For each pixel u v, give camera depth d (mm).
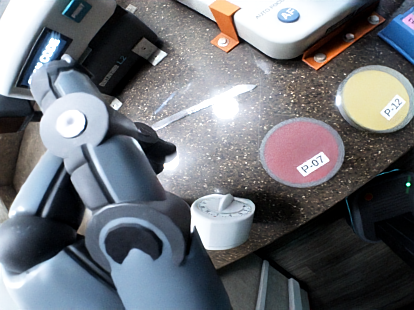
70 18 94
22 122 158
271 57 175
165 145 83
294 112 185
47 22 85
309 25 116
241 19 128
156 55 197
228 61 186
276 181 206
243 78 187
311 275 1201
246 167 210
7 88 104
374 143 172
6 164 323
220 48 182
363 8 119
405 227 650
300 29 119
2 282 185
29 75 111
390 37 131
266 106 190
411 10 115
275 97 185
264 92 186
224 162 214
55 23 90
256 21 124
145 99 218
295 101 182
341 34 148
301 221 210
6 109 128
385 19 130
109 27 131
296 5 113
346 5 104
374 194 762
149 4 184
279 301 871
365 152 177
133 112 227
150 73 209
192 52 191
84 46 131
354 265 1109
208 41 184
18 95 118
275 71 178
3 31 79
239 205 191
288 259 1209
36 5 69
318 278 1194
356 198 787
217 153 213
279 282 1044
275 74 179
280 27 122
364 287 1129
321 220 1096
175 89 207
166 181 237
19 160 341
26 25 76
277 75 179
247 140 203
